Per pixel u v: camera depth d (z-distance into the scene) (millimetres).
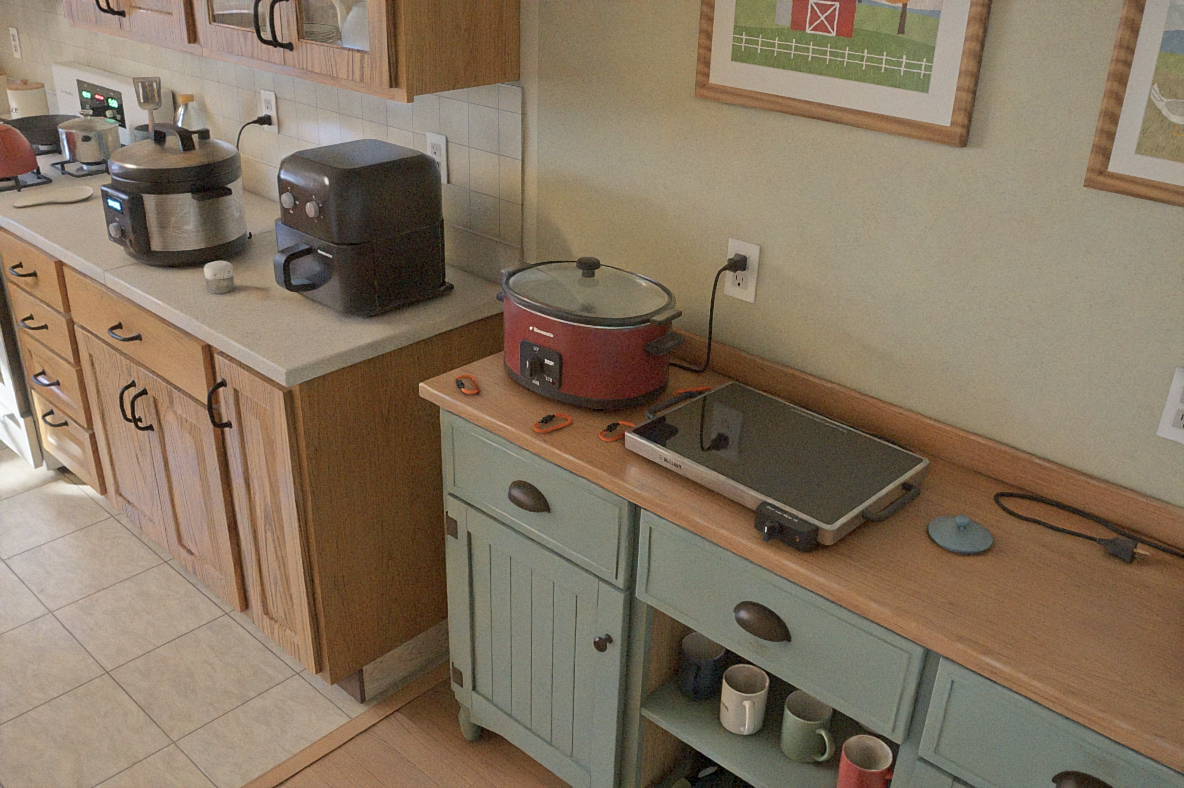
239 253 2589
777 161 1856
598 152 2136
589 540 1805
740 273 1980
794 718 1747
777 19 1755
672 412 1823
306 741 2363
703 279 2053
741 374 2031
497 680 2163
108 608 2761
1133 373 1548
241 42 2313
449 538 2104
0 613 2724
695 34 1889
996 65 1546
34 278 2837
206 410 2326
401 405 2266
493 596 2076
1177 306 1477
